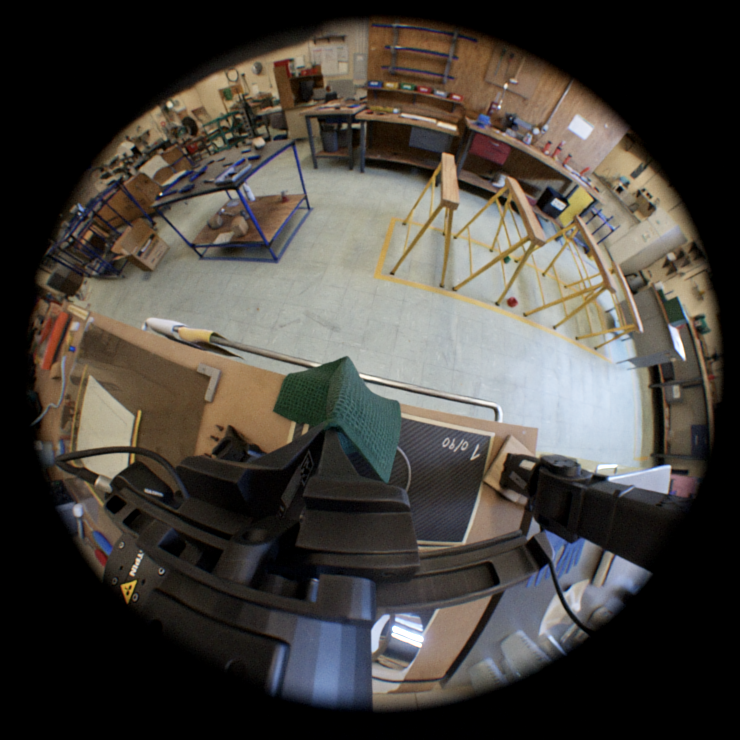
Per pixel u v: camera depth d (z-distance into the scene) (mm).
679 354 609
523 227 1755
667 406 1021
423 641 142
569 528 88
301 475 76
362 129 1271
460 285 1294
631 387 1282
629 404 1221
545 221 1908
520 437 251
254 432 236
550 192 1368
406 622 119
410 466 236
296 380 251
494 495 227
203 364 256
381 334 1248
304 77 1255
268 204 1332
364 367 1186
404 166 1954
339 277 1351
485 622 155
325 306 1283
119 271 1195
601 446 1092
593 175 1808
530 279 1497
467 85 746
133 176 932
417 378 1185
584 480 103
